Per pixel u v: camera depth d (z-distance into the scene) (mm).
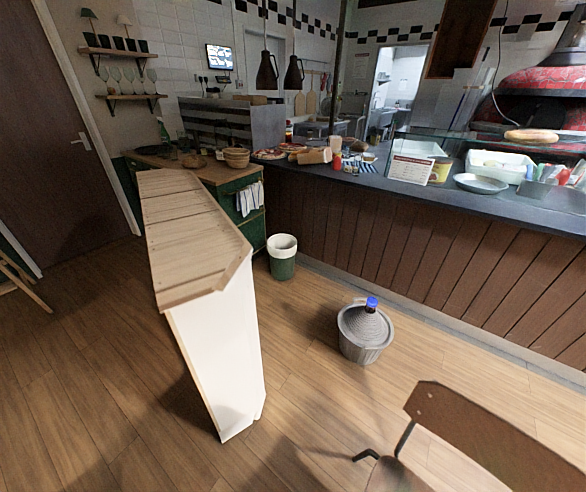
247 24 2869
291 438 1152
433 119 3971
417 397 645
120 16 1863
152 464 1065
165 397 1293
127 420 1202
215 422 1036
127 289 1960
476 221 1300
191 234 782
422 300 1720
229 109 2636
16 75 1664
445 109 3806
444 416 620
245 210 1816
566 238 1093
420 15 4060
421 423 667
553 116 2544
